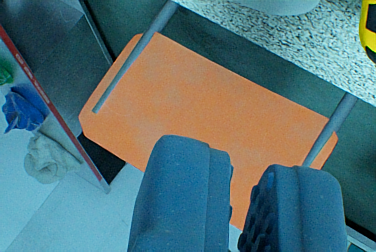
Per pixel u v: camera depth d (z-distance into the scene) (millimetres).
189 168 116
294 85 2841
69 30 3161
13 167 4197
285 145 1227
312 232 113
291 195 118
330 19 723
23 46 3165
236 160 1244
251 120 1263
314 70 825
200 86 1311
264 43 846
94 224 3987
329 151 1198
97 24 3587
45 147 3743
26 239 4011
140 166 1291
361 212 3461
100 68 3472
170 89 1322
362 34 463
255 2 744
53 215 4043
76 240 3966
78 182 4098
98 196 4047
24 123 3401
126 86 1342
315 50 789
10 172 4187
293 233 112
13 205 4103
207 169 117
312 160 1201
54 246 3971
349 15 697
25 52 3151
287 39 806
